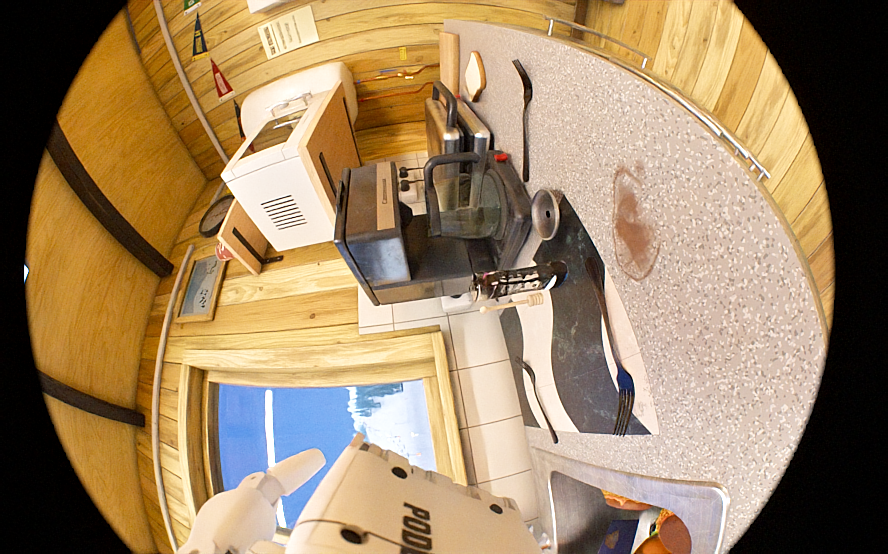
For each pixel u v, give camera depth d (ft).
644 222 0.505
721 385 0.235
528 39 0.733
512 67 0.974
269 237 2.245
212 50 1.772
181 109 2.331
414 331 2.149
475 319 2.144
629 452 0.521
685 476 0.246
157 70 1.335
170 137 2.504
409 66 3.218
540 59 0.727
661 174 0.402
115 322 1.451
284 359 1.993
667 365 0.433
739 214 0.196
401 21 2.472
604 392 0.726
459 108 1.745
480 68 1.316
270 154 1.490
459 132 1.509
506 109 1.216
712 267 0.292
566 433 0.996
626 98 0.421
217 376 2.094
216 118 2.910
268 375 2.152
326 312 2.265
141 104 1.429
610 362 0.703
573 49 0.522
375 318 2.185
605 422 0.694
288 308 2.296
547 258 1.145
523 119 1.010
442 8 2.323
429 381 2.140
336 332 2.160
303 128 1.656
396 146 3.713
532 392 1.470
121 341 1.509
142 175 1.990
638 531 0.568
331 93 2.009
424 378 2.156
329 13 2.095
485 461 1.520
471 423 1.692
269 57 2.404
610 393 0.688
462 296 2.138
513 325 1.773
